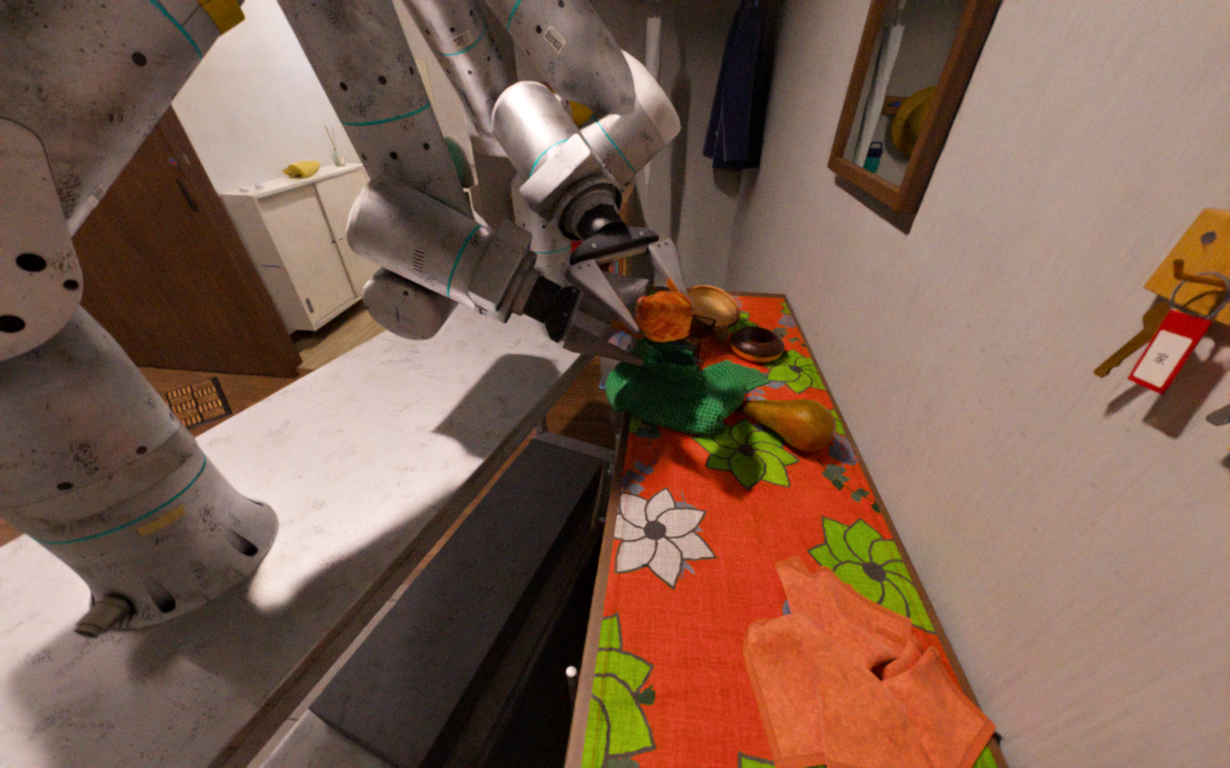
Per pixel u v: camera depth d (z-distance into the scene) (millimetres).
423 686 889
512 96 538
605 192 525
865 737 341
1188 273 253
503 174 1789
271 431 654
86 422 341
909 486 529
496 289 471
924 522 495
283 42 2206
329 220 2400
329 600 452
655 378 739
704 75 1802
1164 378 252
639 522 525
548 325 520
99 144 276
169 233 1737
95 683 386
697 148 1962
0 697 376
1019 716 355
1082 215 333
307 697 1075
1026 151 391
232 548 462
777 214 1282
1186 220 266
